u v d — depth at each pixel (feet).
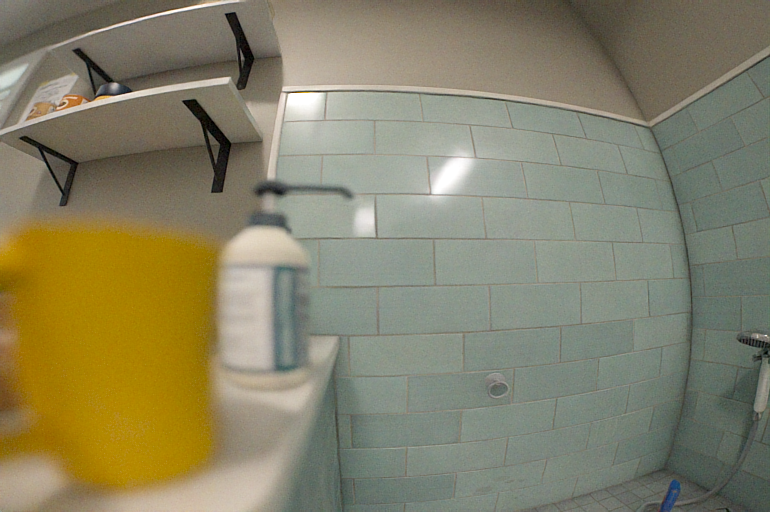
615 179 1.992
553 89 2.138
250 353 0.699
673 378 1.782
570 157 1.996
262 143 1.944
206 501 0.244
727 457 1.136
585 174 1.980
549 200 1.937
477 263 1.846
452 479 1.632
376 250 1.833
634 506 1.285
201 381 0.339
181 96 1.315
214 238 1.838
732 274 1.507
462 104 2.020
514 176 1.945
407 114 1.984
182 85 1.257
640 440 1.697
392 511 1.576
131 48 1.634
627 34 1.916
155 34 1.548
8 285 0.198
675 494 1.077
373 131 1.954
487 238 1.873
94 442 0.218
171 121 1.552
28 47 2.119
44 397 0.209
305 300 0.817
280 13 2.180
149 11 2.193
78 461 0.206
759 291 1.274
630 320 1.835
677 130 1.823
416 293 1.806
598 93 2.170
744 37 0.872
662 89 1.839
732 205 1.470
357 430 1.670
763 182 1.181
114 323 0.253
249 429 0.471
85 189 1.850
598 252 1.894
